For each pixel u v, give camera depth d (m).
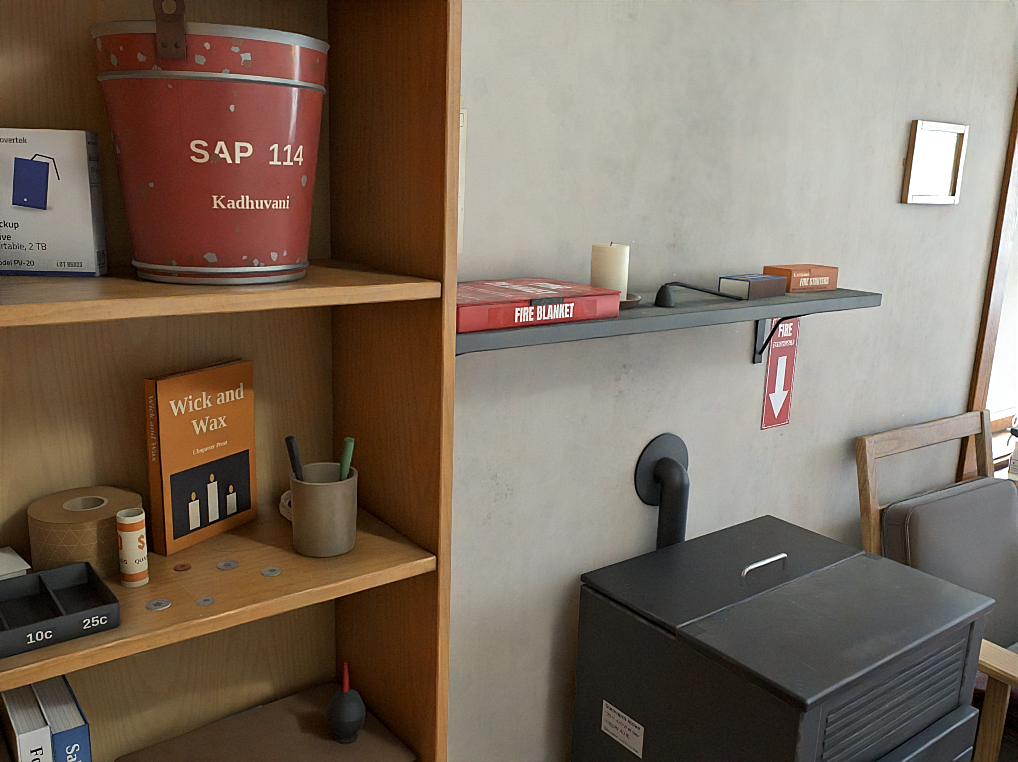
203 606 0.957
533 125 1.433
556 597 1.689
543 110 1.439
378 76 1.082
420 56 1.005
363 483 1.238
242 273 0.931
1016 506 2.371
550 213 1.491
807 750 1.284
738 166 1.750
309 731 1.231
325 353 1.264
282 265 0.961
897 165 2.084
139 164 0.897
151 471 1.056
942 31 2.082
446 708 1.157
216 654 1.258
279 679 1.328
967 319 2.443
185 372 1.083
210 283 0.926
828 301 1.653
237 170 0.896
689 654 1.417
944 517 2.183
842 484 2.226
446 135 0.984
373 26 1.078
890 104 2.016
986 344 2.501
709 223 1.733
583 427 1.640
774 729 1.298
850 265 2.051
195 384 1.074
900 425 2.340
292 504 1.087
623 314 1.388
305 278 1.011
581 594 1.614
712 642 1.389
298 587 1.008
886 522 2.165
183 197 0.894
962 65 2.164
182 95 0.862
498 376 1.495
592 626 1.599
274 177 0.922
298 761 1.169
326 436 1.292
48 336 1.044
